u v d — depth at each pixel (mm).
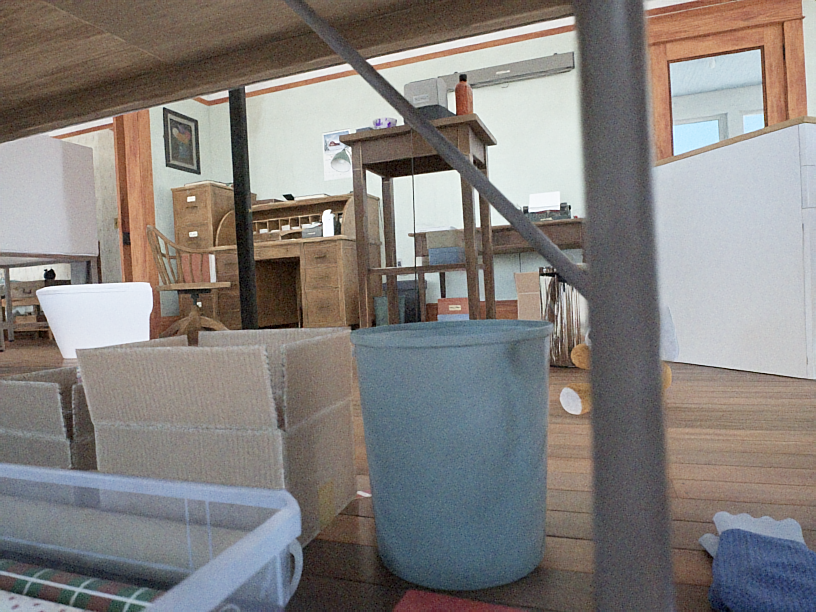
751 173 1710
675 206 2007
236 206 1476
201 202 4523
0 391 876
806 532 656
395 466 589
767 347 1695
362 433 1253
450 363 551
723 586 492
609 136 181
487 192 449
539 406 600
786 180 1604
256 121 5092
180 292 3980
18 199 4385
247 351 638
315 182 4902
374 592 583
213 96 5251
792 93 3585
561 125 4139
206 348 654
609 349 183
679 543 652
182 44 808
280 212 4732
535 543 607
